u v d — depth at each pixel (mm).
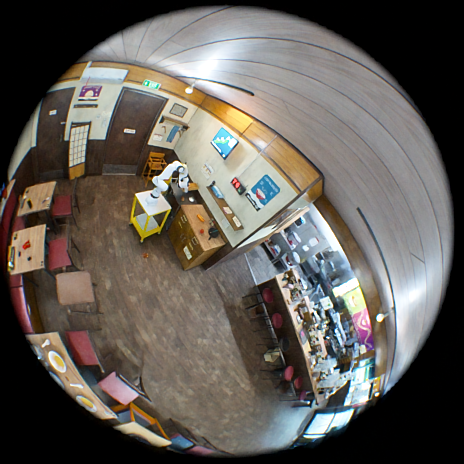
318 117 326
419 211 89
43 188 590
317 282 5593
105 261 1511
